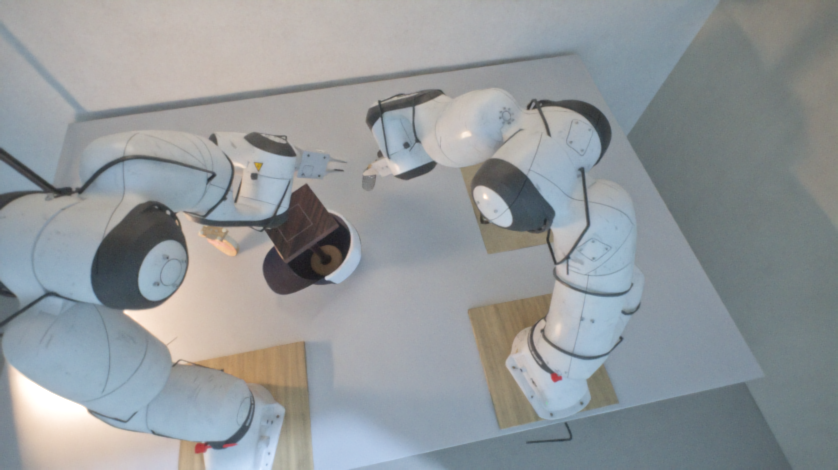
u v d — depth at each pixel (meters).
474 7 1.365
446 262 1.156
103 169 0.436
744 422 1.622
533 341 0.897
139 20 1.205
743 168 1.539
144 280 0.410
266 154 0.748
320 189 1.274
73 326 0.421
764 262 1.517
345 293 1.112
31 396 0.988
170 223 0.447
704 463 1.555
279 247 0.891
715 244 1.723
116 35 1.230
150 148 0.469
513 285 1.123
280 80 1.476
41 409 0.974
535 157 0.502
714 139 1.644
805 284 1.382
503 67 1.537
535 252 1.171
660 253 1.169
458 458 1.563
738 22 1.465
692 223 1.828
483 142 0.562
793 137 1.343
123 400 0.503
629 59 1.699
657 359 1.029
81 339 0.424
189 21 1.234
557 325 0.666
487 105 0.547
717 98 1.600
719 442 1.589
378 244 1.183
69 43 1.226
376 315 1.083
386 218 1.224
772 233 1.468
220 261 1.157
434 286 1.121
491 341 1.037
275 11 1.255
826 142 1.251
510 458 1.563
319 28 1.330
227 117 1.417
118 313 0.482
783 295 1.465
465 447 1.581
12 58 1.234
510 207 0.501
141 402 0.529
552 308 0.682
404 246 1.180
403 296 1.108
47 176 1.675
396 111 0.759
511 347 1.030
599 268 0.546
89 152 0.446
